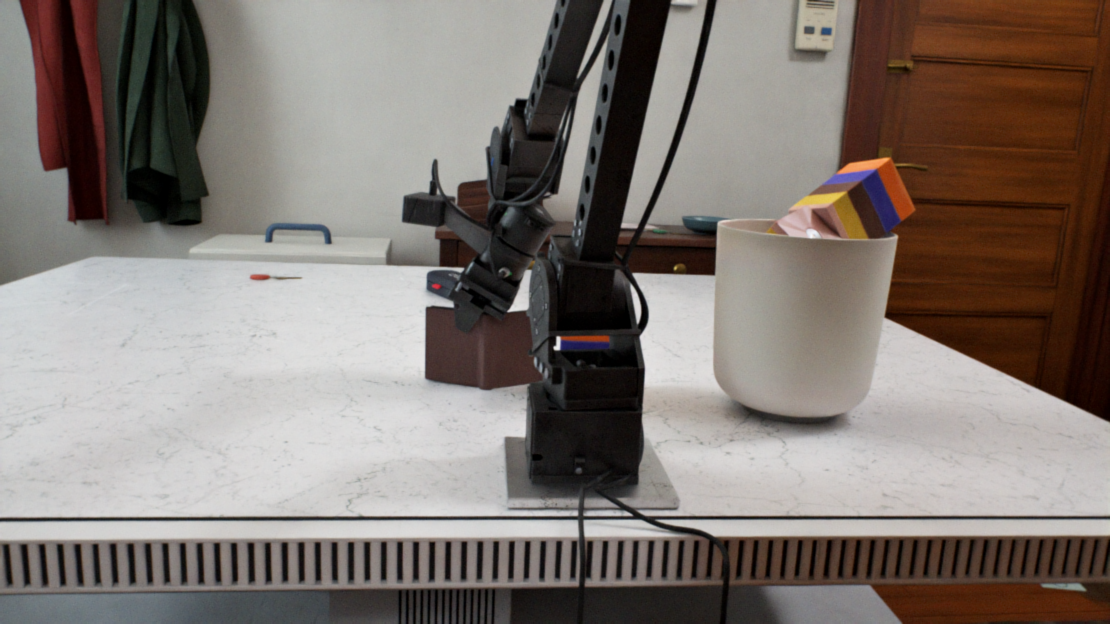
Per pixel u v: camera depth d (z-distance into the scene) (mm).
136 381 997
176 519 665
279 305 1446
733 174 2512
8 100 2217
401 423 898
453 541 661
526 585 674
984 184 2711
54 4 2080
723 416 972
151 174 2197
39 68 2112
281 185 2350
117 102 2119
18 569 630
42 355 1084
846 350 906
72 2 2102
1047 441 940
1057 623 1930
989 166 2700
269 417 897
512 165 931
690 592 1544
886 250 902
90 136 2239
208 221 2345
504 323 1023
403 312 1438
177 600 1441
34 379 986
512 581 675
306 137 2332
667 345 1296
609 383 735
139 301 1425
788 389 916
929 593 2041
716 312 982
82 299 1420
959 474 831
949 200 2712
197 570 645
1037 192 2741
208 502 692
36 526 645
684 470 807
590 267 735
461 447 838
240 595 1465
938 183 2690
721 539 683
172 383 996
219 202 2338
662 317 1499
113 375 1016
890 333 1458
